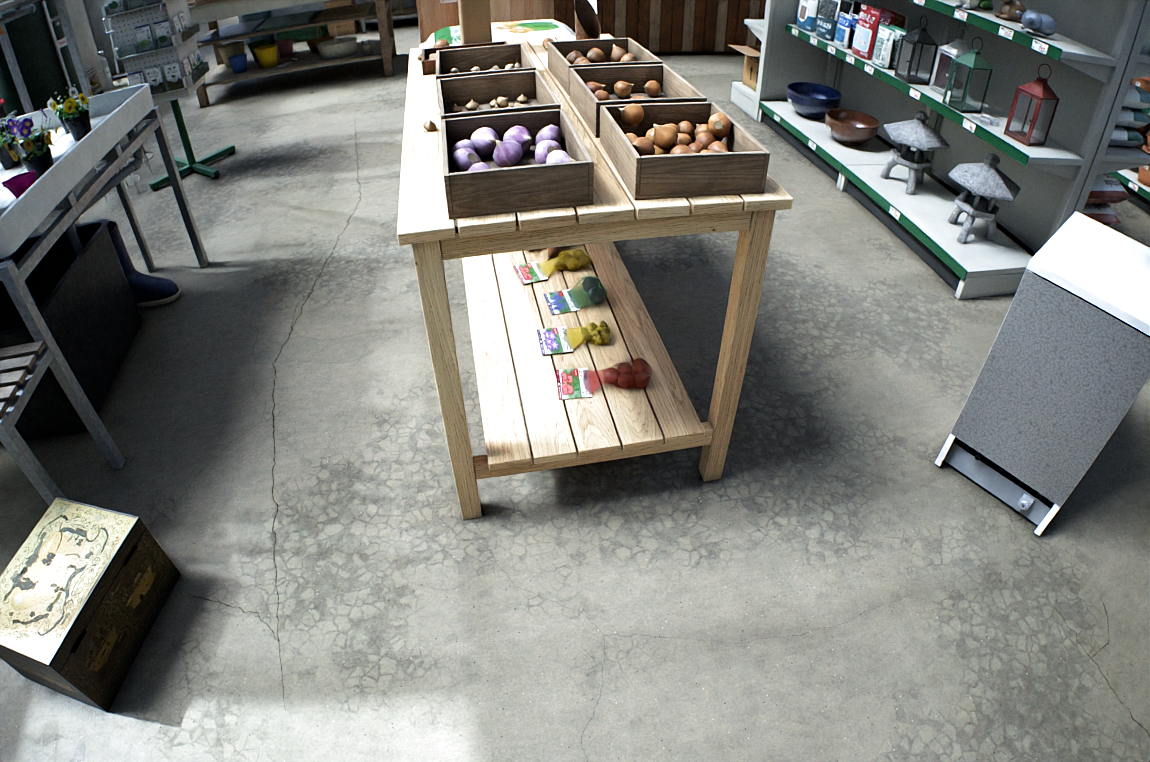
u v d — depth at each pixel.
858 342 1.945
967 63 1.968
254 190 2.923
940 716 1.074
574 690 1.173
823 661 1.189
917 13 2.566
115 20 2.478
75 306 1.673
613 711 1.138
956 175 2.108
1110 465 1.515
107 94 1.899
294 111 3.847
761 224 1.103
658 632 1.260
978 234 2.256
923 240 2.257
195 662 1.194
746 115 3.532
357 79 4.325
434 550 1.420
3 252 1.177
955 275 2.144
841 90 3.331
